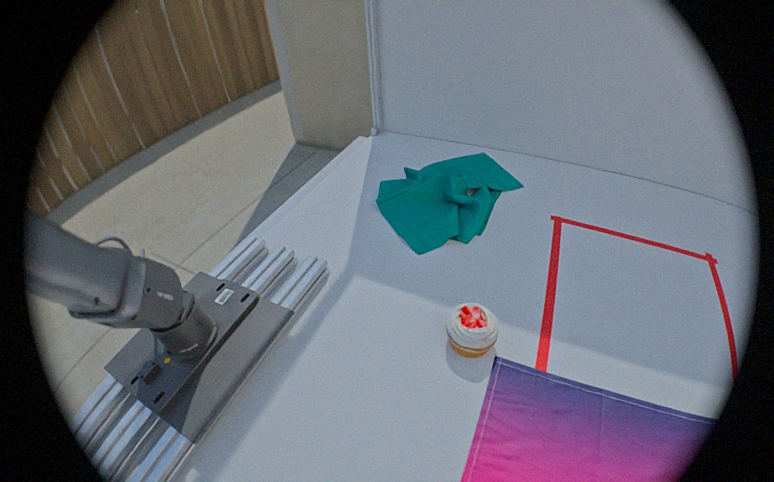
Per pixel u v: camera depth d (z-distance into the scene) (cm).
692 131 58.3
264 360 41.4
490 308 46.0
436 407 36.4
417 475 31.3
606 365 38.6
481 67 69.9
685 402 33.8
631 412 34.0
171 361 36.3
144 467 28.8
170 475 29.9
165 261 171.9
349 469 31.9
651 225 57.7
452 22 66.1
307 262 49.9
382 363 40.6
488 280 49.8
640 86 58.3
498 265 52.0
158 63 278.8
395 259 53.9
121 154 273.5
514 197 65.5
